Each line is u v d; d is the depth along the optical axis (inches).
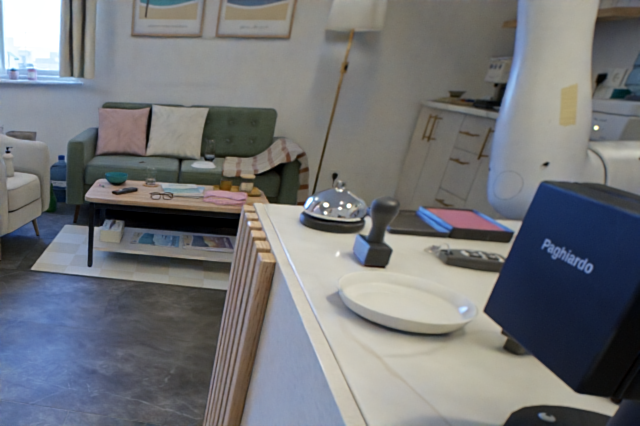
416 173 139.88
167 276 112.07
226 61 148.11
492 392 13.58
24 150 126.98
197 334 89.07
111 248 112.72
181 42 148.43
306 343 16.40
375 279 19.32
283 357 19.22
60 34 144.82
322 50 141.87
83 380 75.64
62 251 125.15
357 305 16.92
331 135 150.78
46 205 132.10
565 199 9.53
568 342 9.06
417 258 22.93
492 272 21.53
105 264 117.85
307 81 145.96
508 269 10.90
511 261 10.84
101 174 137.75
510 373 14.44
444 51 136.09
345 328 16.73
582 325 8.80
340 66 142.63
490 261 21.36
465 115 118.62
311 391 15.27
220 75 150.05
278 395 19.30
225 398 28.62
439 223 26.64
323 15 138.28
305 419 15.53
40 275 111.72
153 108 148.92
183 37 147.75
